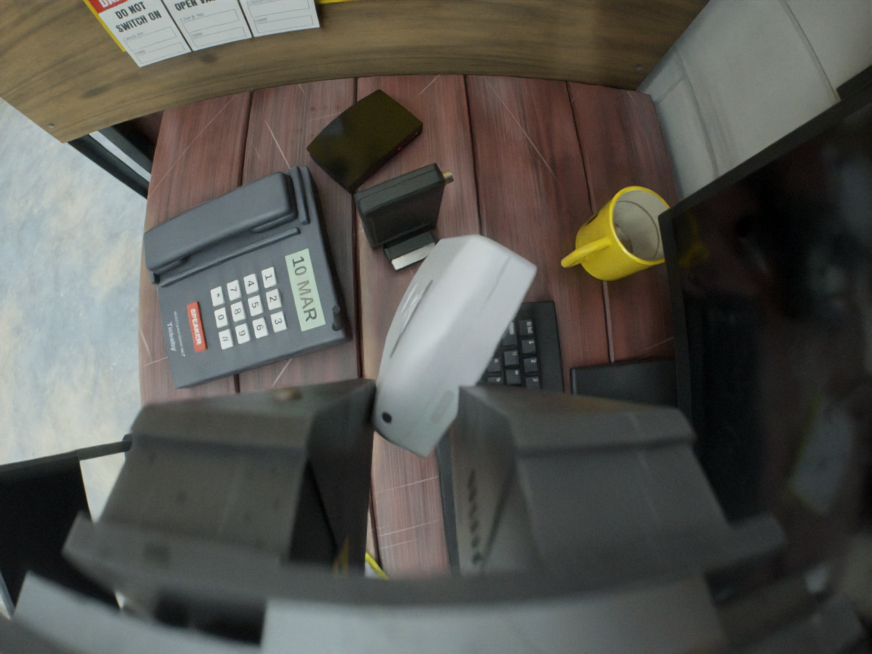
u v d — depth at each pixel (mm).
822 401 185
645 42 416
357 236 436
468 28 411
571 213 459
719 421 290
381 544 410
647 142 480
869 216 139
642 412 52
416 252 421
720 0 317
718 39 348
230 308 378
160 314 406
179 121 424
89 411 1047
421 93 455
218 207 354
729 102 367
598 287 455
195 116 427
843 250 162
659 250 393
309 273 376
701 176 451
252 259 379
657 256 389
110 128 526
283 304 376
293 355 394
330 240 431
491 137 458
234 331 376
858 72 182
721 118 388
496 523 57
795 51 245
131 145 600
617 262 387
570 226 458
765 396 238
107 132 534
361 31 401
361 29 398
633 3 349
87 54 294
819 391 187
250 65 423
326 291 376
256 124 433
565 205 459
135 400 1071
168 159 420
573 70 493
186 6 278
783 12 237
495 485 57
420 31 412
